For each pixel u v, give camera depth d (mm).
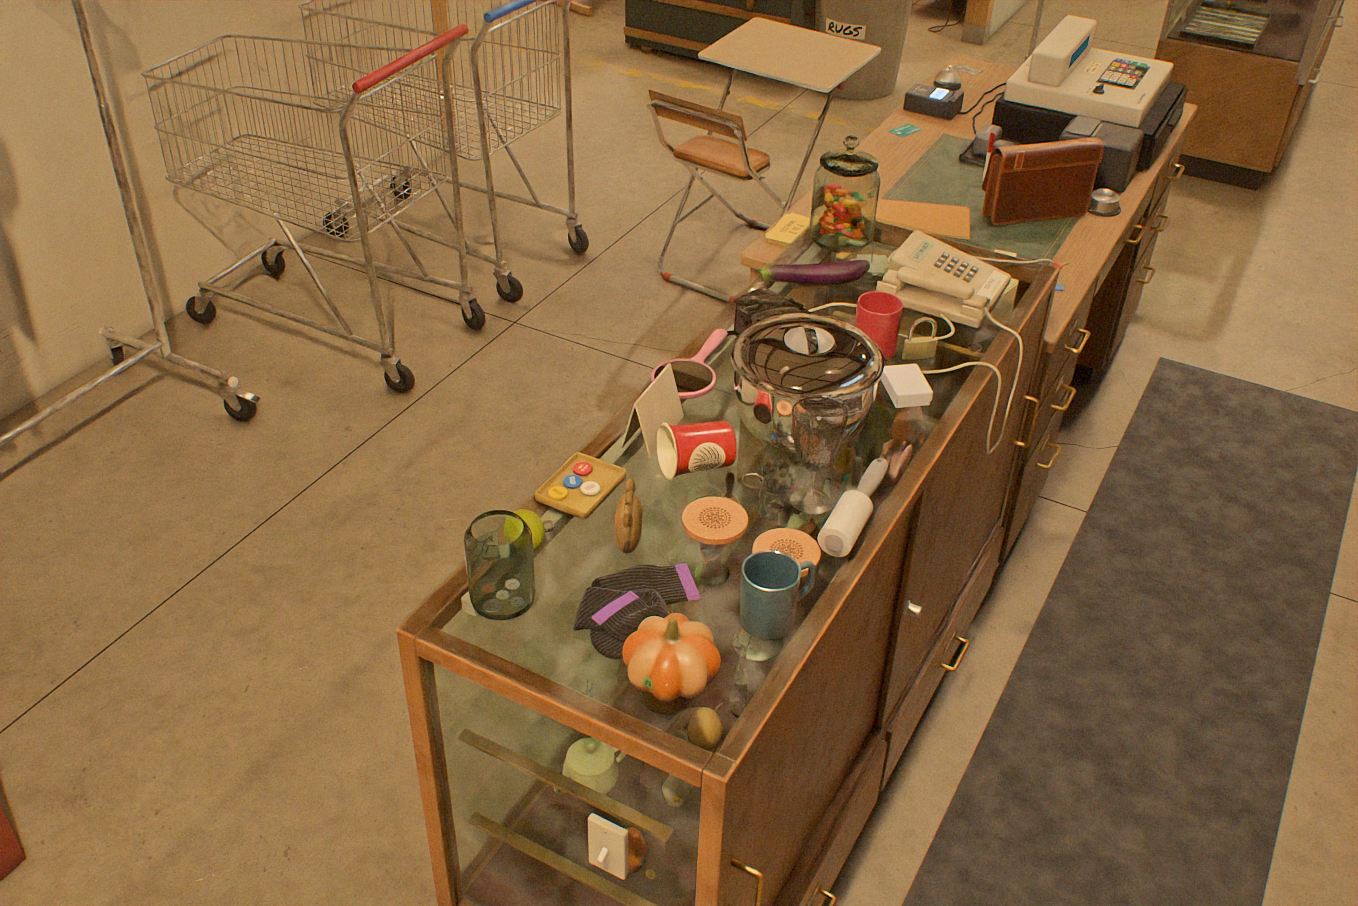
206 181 3905
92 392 3890
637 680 1662
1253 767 2826
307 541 3372
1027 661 3068
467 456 3669
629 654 1685
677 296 4390
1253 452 3735
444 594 1855
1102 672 3043
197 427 3759
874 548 1949
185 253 4197
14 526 3401
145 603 3181
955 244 2714
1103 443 3765
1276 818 2721
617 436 2167
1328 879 2609
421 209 4868
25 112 3532
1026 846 2655
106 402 3850
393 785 2758
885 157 3499
